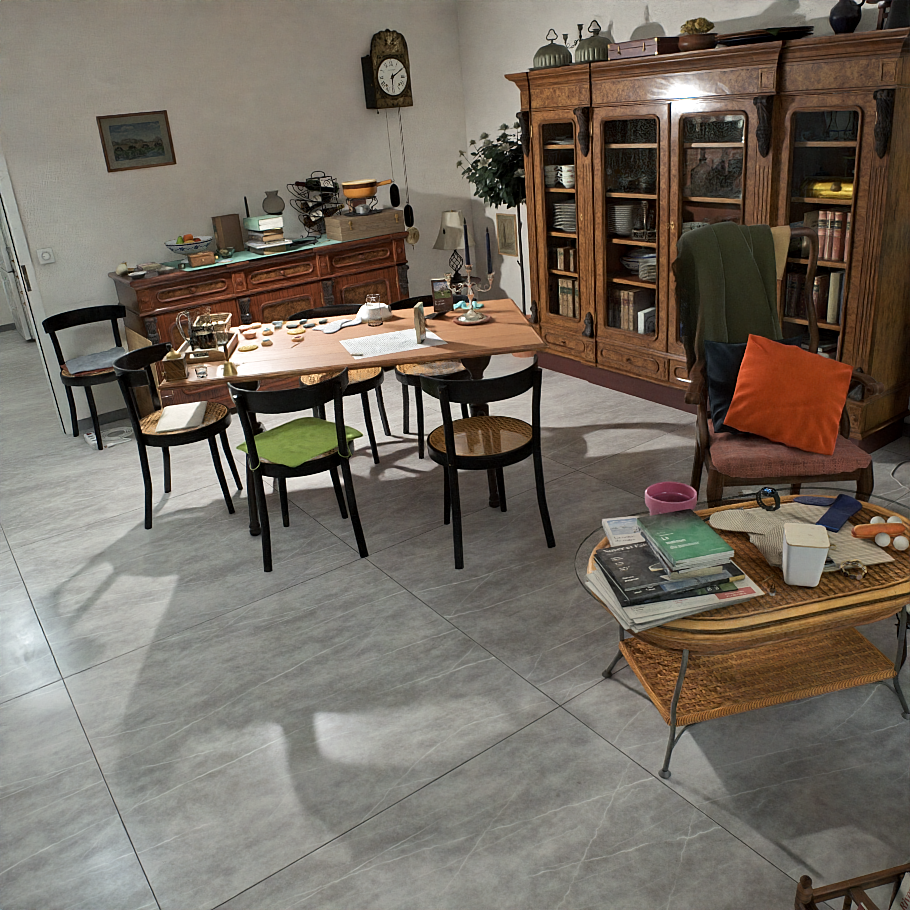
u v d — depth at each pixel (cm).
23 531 383.1
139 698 261.5
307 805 214.8
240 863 198.8
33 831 212.4
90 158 472.3
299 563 334.8
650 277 456.0
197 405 388.9
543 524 327.9
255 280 501.0
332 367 329.2
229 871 196.8
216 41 494.8
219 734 243.1
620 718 235.9
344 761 228.9
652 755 221.4
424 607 297.7
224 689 262.8
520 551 329.3
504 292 636.1
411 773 222.7
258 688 262.0
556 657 264.6
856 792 202.8
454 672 261.8
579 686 250.5
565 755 224.2
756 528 228.7
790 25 387.6
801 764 213.3
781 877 182.6
